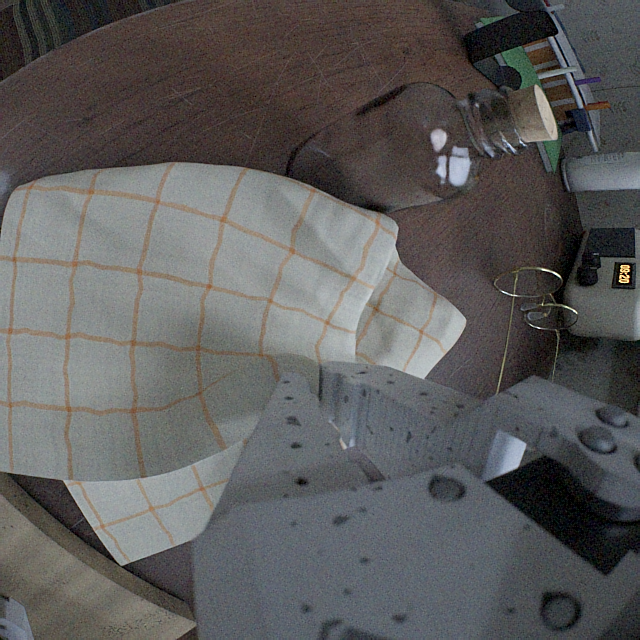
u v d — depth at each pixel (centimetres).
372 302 15.0
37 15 43.8
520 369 28.7
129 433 8.3
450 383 21.1
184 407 9.2
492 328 24.2
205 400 9.1
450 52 20.6
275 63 12.4
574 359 36.5
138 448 8.1
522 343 28.5
